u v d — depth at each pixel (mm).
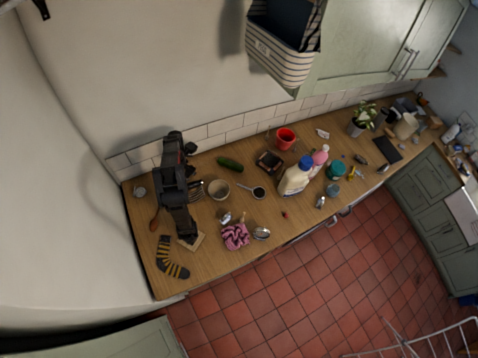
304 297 1569
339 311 1507
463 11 484
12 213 220
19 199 248
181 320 1413
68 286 299
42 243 276
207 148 1123
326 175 1112
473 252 1193
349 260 1749
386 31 504
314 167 974
